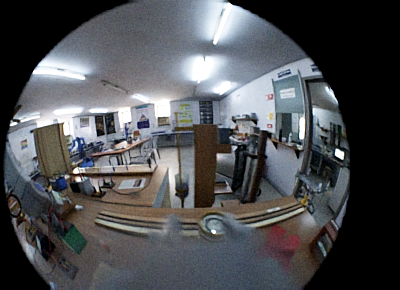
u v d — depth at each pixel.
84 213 0.442
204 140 0.542
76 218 0.397
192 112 5.446
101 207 0.502
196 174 0.615
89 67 0.917
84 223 0.379
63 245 0.228
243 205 0.464
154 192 0.634
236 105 3.244
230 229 0.082
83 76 1.080
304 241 0.168
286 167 1.402
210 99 4.932
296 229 0.238
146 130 5.991
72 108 2.388
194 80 2.480
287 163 1.371
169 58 1.328
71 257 0.198
